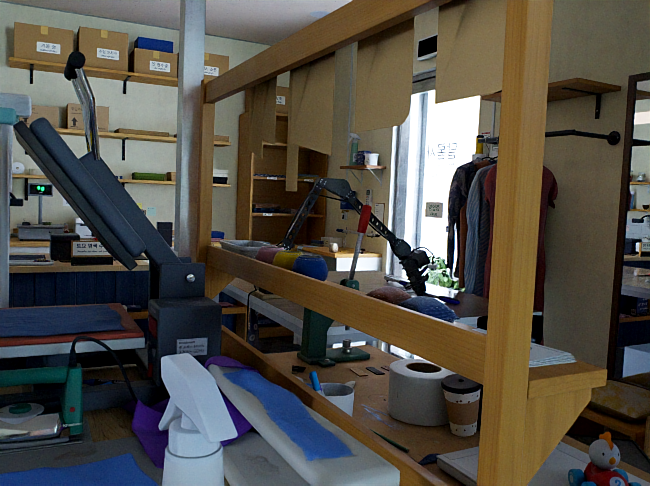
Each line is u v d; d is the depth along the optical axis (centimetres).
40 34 426.6
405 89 83.9
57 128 439.1
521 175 57.4
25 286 287.0
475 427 120.4
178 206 166.7
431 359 72.8
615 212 275.2
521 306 58.8
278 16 452.6
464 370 67.3
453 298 244.9
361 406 135.5
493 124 346.4
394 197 448.9
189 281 122.1
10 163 151.6
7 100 149.5
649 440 214.1
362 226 174.9
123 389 109.9
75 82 120.9
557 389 62.4
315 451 65.8
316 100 106.9
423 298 85.9
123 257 107.9
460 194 301.5
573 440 120.3
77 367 97.8
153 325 113.7
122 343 109.1
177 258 124.1
